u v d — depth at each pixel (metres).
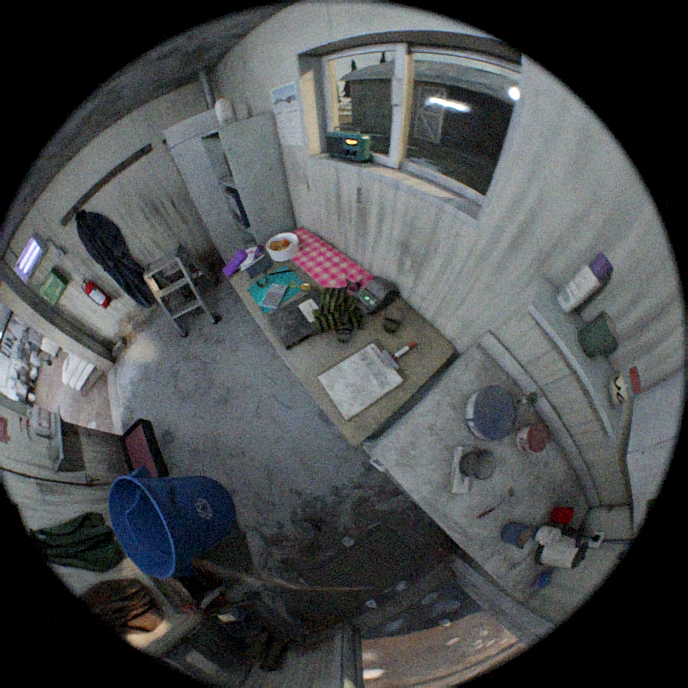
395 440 0.587
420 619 0.637
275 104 0.536
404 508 1.171
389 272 0.946
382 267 0.964
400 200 0.607
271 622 0.619
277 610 0.767
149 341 1.896
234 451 1.399
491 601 0.307
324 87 0.415
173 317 1.640
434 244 0.631
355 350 0.886
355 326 0.909
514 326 0.536
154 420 1.501
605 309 0.207
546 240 0.291
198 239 1.917
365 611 0.761
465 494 0.487
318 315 0.920
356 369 0.844
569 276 0.280
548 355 0.452
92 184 0.538
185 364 1.738
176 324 1.694
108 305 1.397
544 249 0.311
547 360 0.462
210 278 2.005
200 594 0.678
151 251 1.575
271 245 1.128
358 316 0.950
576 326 0.279
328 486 1.280
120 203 0.935
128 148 0.577
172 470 1.308
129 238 1.268
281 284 1.070
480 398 0.546
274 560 1.018
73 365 1.310
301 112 0.523
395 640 0.519
